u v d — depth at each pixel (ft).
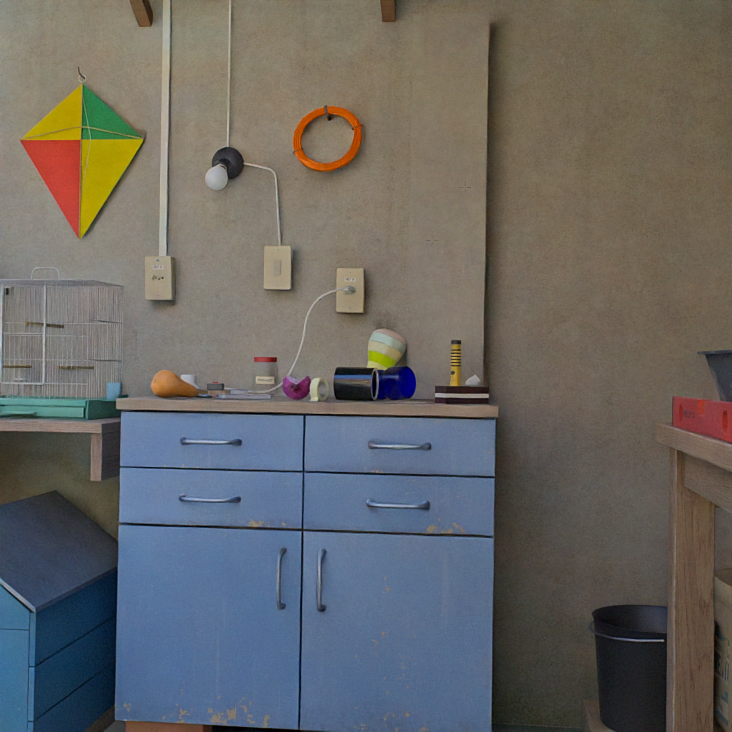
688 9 9.202
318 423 8.060
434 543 7.951
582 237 9.286
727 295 9.142
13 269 9.872
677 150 9.199
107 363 9.759
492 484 7.907
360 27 9.530
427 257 9.220
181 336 9.682
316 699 8.040
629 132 9.250
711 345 9.151
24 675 7.597
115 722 9.179
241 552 8.117
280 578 7.939
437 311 9.205
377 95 9.508
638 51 9.249
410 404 7.953
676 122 9.202
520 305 9.340
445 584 7.938
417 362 9.220
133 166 9.746
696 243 9.176
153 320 9.711
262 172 9.613
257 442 8.112
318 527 8.052
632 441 9.214
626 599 9.206
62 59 9.836
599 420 9.249
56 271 9.821
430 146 9.227
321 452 8.055
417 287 9.227
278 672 8.075
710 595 6.219
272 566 8.089
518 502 9.321
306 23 9.582
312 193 9.563
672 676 6.265
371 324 9.489
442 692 7.933
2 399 8.796
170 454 8.188
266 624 8.089
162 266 9.536
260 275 9.605
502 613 9.327
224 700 8.120
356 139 9.409
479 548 7.913
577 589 9.253
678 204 9.194
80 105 9.743
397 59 9.491
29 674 7.592
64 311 9.808
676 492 6.247
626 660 8.168
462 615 7.922
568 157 9.310
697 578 6.228
